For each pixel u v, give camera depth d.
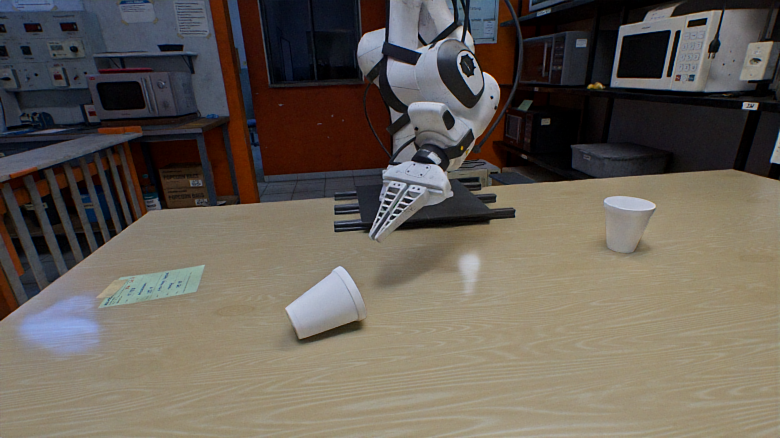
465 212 0.867
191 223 0.939
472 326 0.526
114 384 0.449
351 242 0.800
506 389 0.421
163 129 2.344
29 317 0.584
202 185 2.851
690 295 0.577
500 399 0.409
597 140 2.702
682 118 2.022
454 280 0.642
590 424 0.377
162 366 0.474
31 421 0.404
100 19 2.659
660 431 0.367
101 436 0.384
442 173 0.593
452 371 0.449
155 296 0.627
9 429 0.395
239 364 0.473
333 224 0.899
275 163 4.400
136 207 2.322
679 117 2.040
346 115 4.319
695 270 0.645
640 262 0.677
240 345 0.506
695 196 0.994
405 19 0.676
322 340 0.510
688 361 0.451
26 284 2.374
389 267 0.693
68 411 0.414
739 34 1.370
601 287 0.606
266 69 4.049
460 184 1.077
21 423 0.402
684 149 2.025
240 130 3.046
